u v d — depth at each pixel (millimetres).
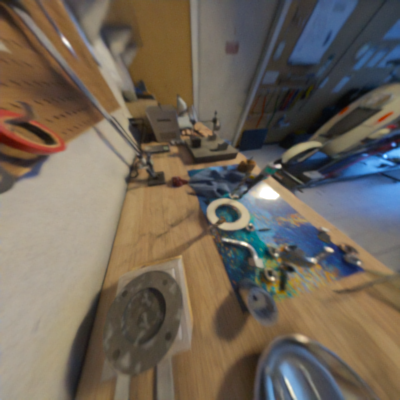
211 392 130
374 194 1372
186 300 164
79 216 201
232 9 911
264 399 119
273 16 984
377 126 901
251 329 163
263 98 1568
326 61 1275
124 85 781
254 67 1272
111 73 583
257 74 1312
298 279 203
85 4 364
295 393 121
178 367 142
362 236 1002
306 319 169
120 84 692
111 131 407
